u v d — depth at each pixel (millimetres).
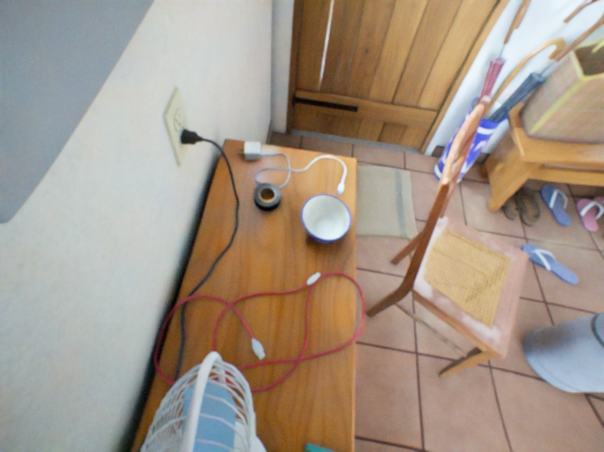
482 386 1477
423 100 1867
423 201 1963
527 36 1550
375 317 1588
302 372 595
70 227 343
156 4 465
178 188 633
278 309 648
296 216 759
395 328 1570
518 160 1764
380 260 1743
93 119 358
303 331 631
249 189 785
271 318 638
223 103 887
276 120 2074
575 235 1932
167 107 534
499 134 1969
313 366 602
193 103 658
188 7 575
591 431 1459
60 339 354
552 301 1714
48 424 369
